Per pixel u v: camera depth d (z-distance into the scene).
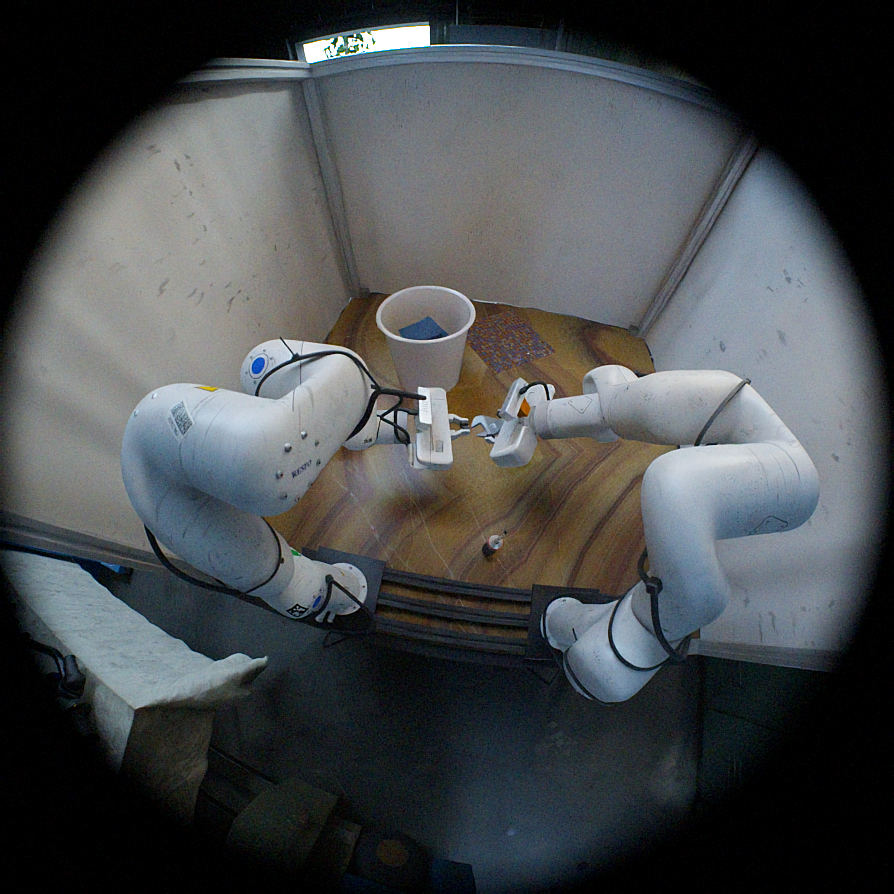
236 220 0.499
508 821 0.780
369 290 1.233
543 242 0.900
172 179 0.314
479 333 1.085
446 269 1.083
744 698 0.715
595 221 0.778
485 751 0.960
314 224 0.808
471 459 0.835
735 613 0.481
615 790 0.806
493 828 0.766
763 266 0.457
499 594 0.636
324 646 0.575
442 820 0.794
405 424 0.596
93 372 0.301
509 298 1.159
